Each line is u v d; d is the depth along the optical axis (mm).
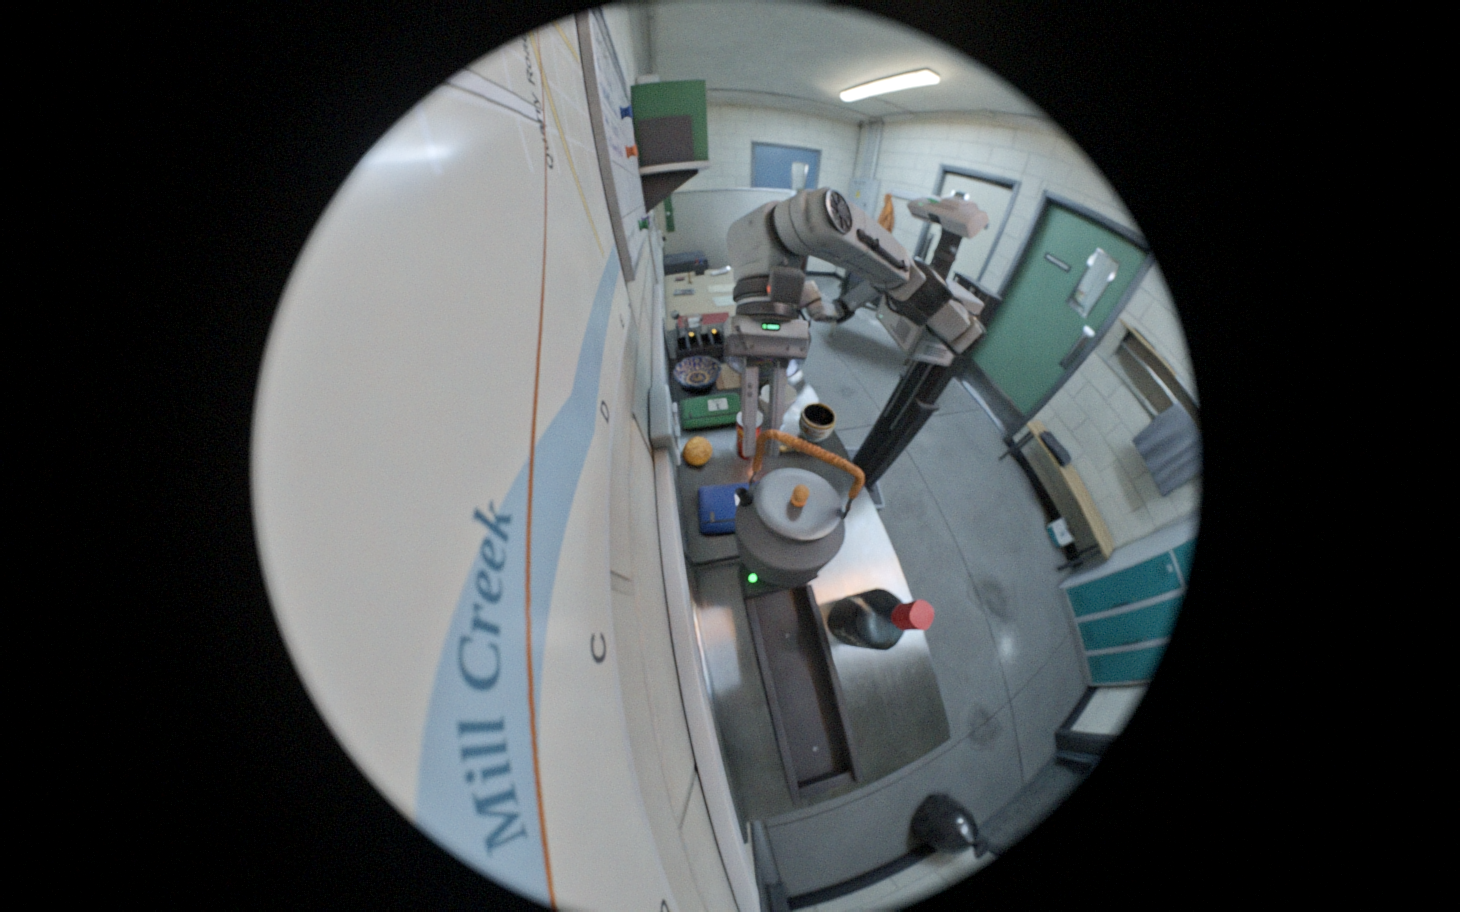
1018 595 1048
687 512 548
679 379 756
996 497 1462
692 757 176
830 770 255
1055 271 829
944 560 1262
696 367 800
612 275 220
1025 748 475
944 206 310
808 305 672
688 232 2074
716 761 175
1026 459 1539
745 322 226
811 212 149
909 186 1694
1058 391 1126
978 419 1920
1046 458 1333
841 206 143
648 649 177
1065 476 1035
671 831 75
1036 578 1076
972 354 1970
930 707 297
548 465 92
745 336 231
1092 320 694
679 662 236
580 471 121
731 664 385
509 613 53
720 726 294
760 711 336
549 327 99
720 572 478
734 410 678
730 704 345
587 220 143
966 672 878
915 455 1696
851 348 2461
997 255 1235
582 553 106
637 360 371
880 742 278
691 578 422
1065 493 1164
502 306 64
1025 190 665
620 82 184
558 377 108
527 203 66
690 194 1748
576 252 128
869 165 1975
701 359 789
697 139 506
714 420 664
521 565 64
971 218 264
